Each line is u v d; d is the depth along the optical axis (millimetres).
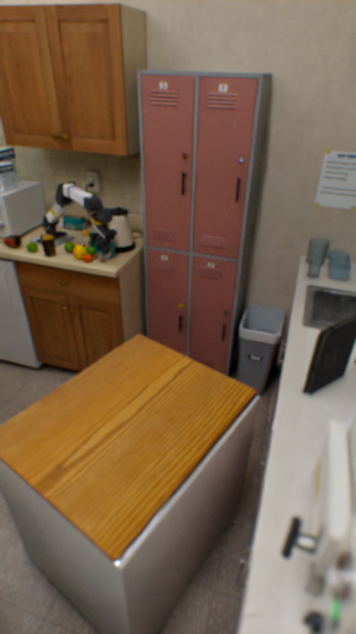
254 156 1808
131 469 1160
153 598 1254
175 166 1922
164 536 1127
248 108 1689
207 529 1518
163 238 2152
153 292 2371
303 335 1576
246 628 740
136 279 2297
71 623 1480
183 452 1217
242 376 2493
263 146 2037
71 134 2022
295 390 1300
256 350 2337
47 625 1473
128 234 2192
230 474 1510
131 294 2267
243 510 1878
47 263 2119
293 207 2152
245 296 2544
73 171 2446
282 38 1774
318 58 1771
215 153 1830
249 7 1752
